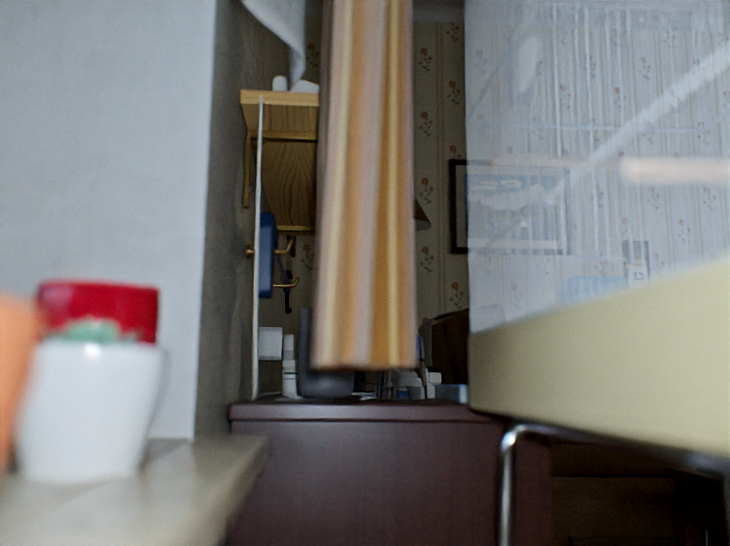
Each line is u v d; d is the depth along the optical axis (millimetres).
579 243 2873
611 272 2859
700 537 1854
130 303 460
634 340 325
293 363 1181
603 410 358
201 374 642
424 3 2962
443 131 2922
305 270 2771
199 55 667
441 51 2990
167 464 405
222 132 744
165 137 650
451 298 2792
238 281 918
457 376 2003
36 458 345
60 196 632
